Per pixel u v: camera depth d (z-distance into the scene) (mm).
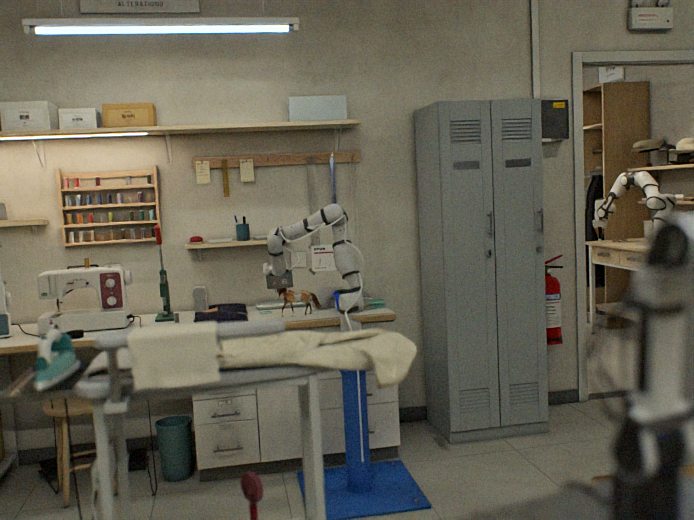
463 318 3573
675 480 877
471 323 3584
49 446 3675
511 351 3639
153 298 3709
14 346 3033
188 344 1860
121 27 3105
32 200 3555
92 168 3596
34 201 3557
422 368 4027
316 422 2070
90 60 3549
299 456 3337
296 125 3535
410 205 3929
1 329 3217
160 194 3670
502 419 3663
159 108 3632
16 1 3461
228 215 3745
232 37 3670
